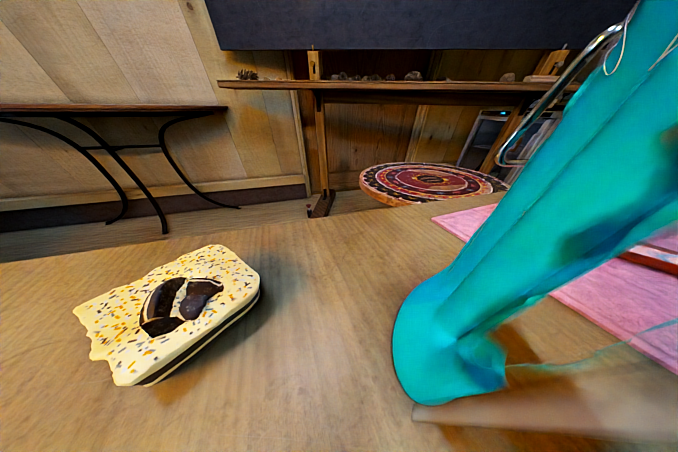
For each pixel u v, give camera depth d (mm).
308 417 95
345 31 830
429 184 630
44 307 144
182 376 109
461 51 1295
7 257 1017
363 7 777
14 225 1194
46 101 915
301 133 1348
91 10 787
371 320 139
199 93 1054
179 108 880
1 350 119
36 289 158
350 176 1804
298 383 107
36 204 1134
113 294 117
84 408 97
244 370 112
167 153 1127
